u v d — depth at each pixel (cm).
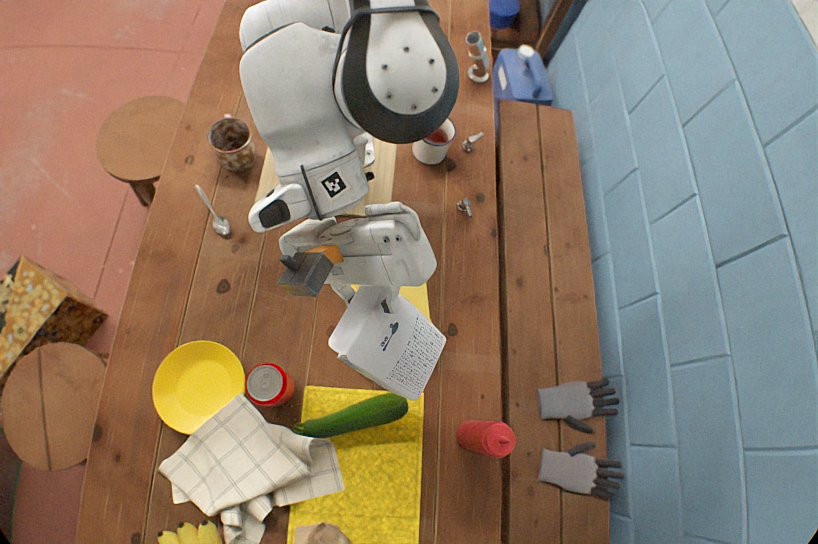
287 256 41.2
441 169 96.4
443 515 71.0
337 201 42.1
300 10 55.2
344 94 33.3
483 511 72.1
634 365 116.8
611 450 121.6
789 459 65.6
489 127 102.7
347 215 88.4
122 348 73.0
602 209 142.6
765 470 70.5
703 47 98.3
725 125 90.6
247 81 38.1
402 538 68.4
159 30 192.8
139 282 77.7
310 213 42.6
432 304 84.5
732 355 83.5
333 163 40.9
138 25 192.4
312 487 69.2
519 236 127.4
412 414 76.1
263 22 54.4
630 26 131.7
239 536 65.1
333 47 39.9
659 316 108.7
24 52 178.6
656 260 112.4
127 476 65.7
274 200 41.7
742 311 82.4
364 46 31.4
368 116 33.6
